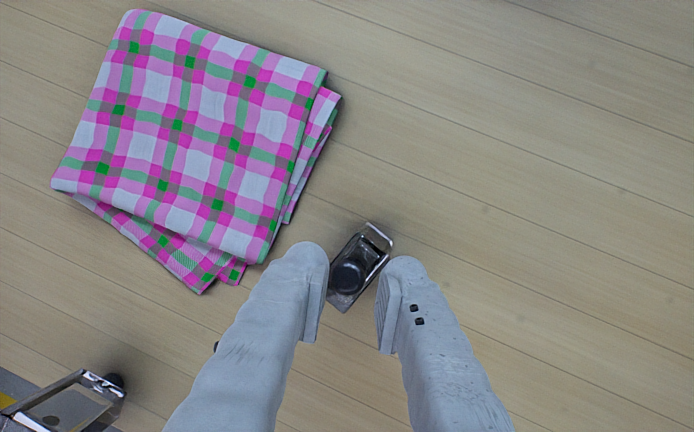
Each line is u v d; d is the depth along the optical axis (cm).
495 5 28.1
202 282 31.8
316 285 17.6
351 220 30.6
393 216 30.1
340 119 30.2
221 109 29.3
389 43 29.3
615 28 27.2
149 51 29.6
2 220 35.0
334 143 30.4
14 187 34.6
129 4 32.0
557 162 28.2
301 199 31.0
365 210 30.4
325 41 30.0
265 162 29.5
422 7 28.8
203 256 31.7
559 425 29.4
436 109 29.2
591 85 27.6
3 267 35.2
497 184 28.9
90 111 30.3
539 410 29.5
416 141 29.5
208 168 30.1
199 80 29.1
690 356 27.8
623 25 27.1
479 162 29.0
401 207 30.0
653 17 26.8
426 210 29.7
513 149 28.6
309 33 30.1
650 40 26.9
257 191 29.8
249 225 30.4
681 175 27.2
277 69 28.6
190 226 30.4
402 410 31.0
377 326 20.0
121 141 30.8
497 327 29.5
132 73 30.0
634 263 27.9
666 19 26.7
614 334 28.4
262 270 31.9
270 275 18.3
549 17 27.7
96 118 30.3
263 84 28.4
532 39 27.9
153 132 30.6
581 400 29.0
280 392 12.8
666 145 27.2
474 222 29.3
